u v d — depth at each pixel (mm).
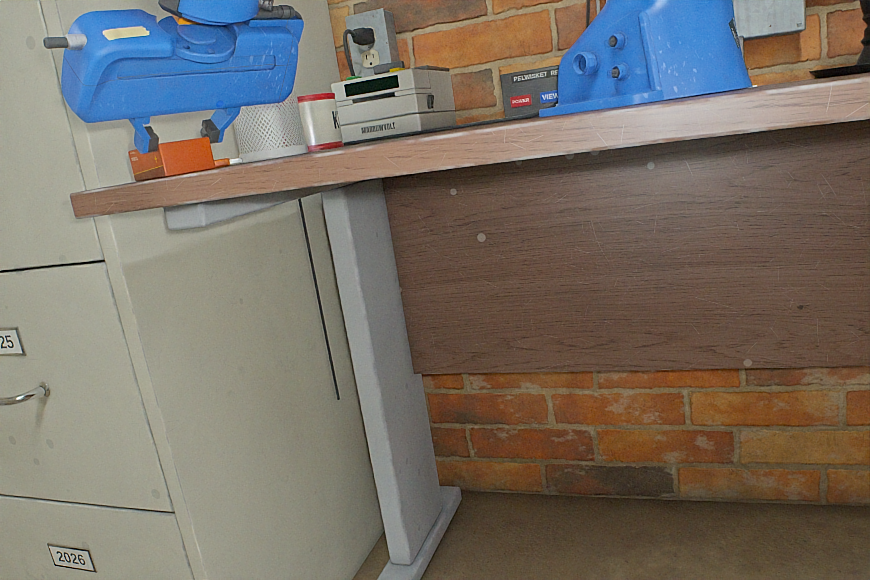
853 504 1137
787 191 888
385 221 1086
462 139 469
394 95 1003
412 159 485
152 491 798
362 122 966
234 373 887
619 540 1155
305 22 1110
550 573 1099
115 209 590
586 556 1127
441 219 1065
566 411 1268
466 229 1056
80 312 752
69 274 742
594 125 437
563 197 991
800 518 1129
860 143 843
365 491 1227
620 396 1224
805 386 1109
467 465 1375
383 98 1010
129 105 519
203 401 825
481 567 1142
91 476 829
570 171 977
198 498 806
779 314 936
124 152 724
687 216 941
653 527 1175
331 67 1190
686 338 990
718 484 1209
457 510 1326
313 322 1087
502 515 1285
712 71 615
